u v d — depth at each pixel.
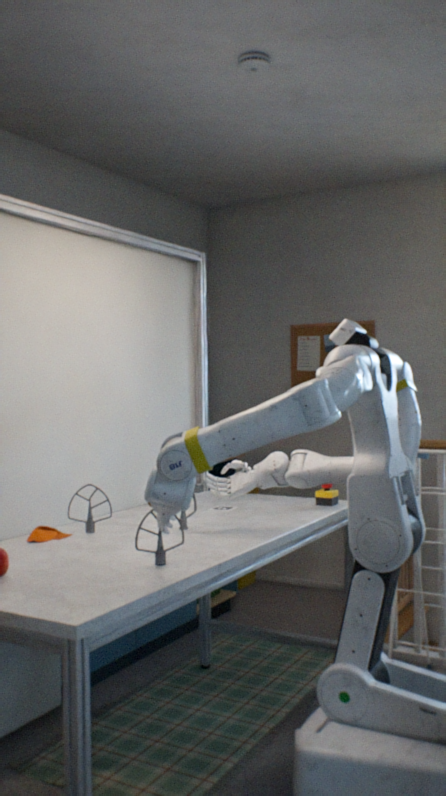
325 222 4.386
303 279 4.469
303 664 3.234
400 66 2.679
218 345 4.789
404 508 1.819
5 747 2.535
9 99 2.939
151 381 2.913
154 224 4.291
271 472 2.215
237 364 4.719
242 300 4.689
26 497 2.320
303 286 4.470
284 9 2.260
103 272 2.653
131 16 2.290
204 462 1.462
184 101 2.983
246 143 3.514
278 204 4.542
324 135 3.414
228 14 2.286
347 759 1.714
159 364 2.962
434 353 4.076
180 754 2.460
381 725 1.832
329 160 3.799
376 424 1.863
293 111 3.108
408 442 2.038
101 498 2.643
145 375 2.878
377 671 1.925
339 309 4.355
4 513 2.240
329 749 1.741
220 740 2.553
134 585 1.710
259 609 4.050
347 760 1.713
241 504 2.841
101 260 2.643
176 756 2.447
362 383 1.587
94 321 2.609
